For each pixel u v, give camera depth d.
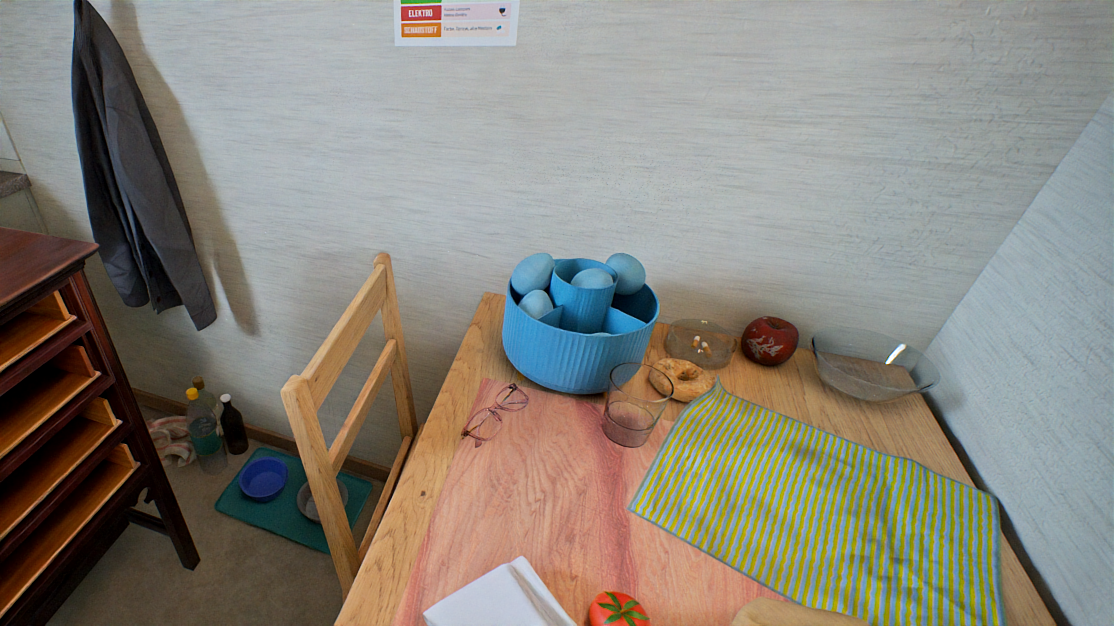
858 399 0.820
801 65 0.736
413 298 1.221
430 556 0.635
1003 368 0.709
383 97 0.993
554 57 0.848
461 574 0.616
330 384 0.806
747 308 0.941
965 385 0.768
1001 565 0.602
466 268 1.123
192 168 1.270
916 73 0.695
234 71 1.086
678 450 0.748
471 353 0.950
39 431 0.911
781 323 0.880
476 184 1.014
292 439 1.711
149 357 1.799
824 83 0.737
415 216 1.103
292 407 0.714
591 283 0.791
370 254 1.202
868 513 0.656
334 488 0.825
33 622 1.175
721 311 0.962
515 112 0.916
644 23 0.779
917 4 0.662
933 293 0.820
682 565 0.614
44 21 1.206
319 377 0.759
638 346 0.778
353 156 1.084
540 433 0.786
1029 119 0.678
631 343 0.762
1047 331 0.656
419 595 0.598
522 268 0.846
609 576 0.607
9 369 0.846
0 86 1.375
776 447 0.744
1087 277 0.619
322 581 1.385
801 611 0.533
